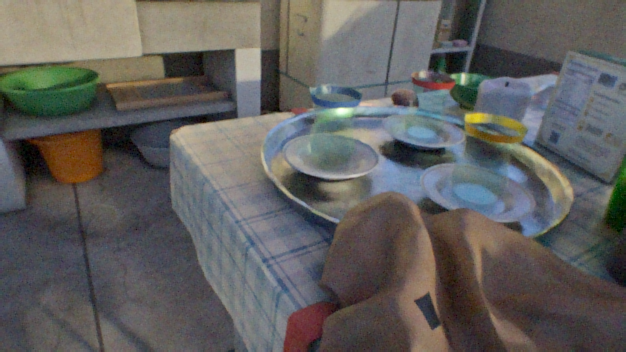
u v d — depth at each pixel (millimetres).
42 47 1356
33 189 1738
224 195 405
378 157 455
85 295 1242
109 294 1250
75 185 1787
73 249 1421
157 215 1628
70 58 1412
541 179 471
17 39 1312
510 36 2817
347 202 402
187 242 1491
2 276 1289
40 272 1314
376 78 2221
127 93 1843
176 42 1616
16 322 1140
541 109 719
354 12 1954
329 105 402
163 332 1140
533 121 659
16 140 1801
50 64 1825
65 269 1333
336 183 434
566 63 521
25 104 1549
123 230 1530
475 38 2736
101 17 1404
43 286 1263
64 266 1345
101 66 1968
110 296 1243
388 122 561
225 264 399
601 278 330
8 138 1487
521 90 551
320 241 349
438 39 2846
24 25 1305
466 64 2827
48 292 1243
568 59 517
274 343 316
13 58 1330
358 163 461
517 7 2732
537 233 342
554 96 542
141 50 1530
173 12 1560
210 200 410
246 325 373
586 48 2427
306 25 2011
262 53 2370
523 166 500
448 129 555
